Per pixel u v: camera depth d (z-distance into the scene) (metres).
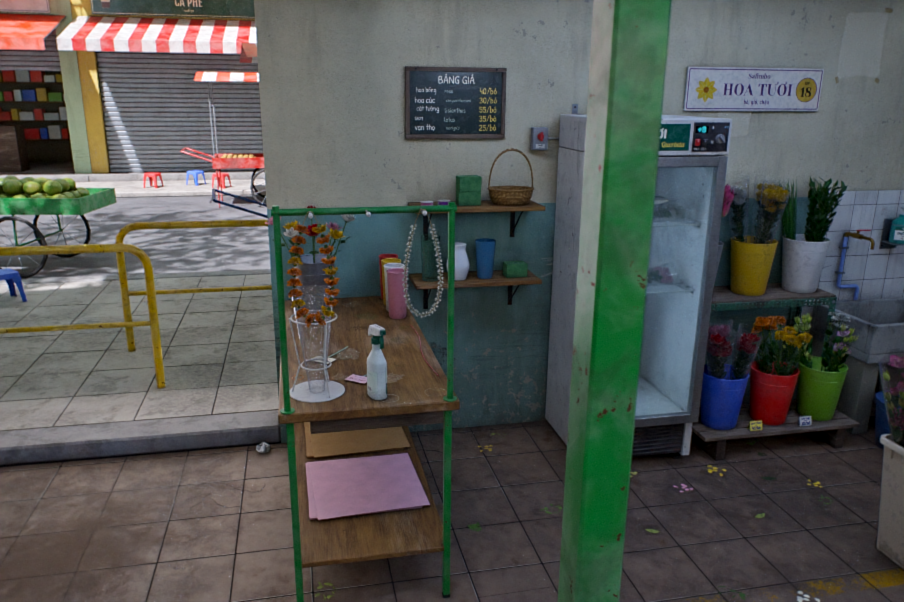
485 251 3.606
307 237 3.592
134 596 2.688
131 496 3.347
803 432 4.045
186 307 5.913
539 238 3.845
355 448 3.324
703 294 3.417
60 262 7.819
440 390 2.539
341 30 3.360
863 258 4.292
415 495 2.941
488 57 3.531
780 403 3.752
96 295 6.234
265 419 3.912
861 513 3.265
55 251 3.975
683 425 3.662
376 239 3.666
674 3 3.646
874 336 3.832
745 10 3.732
